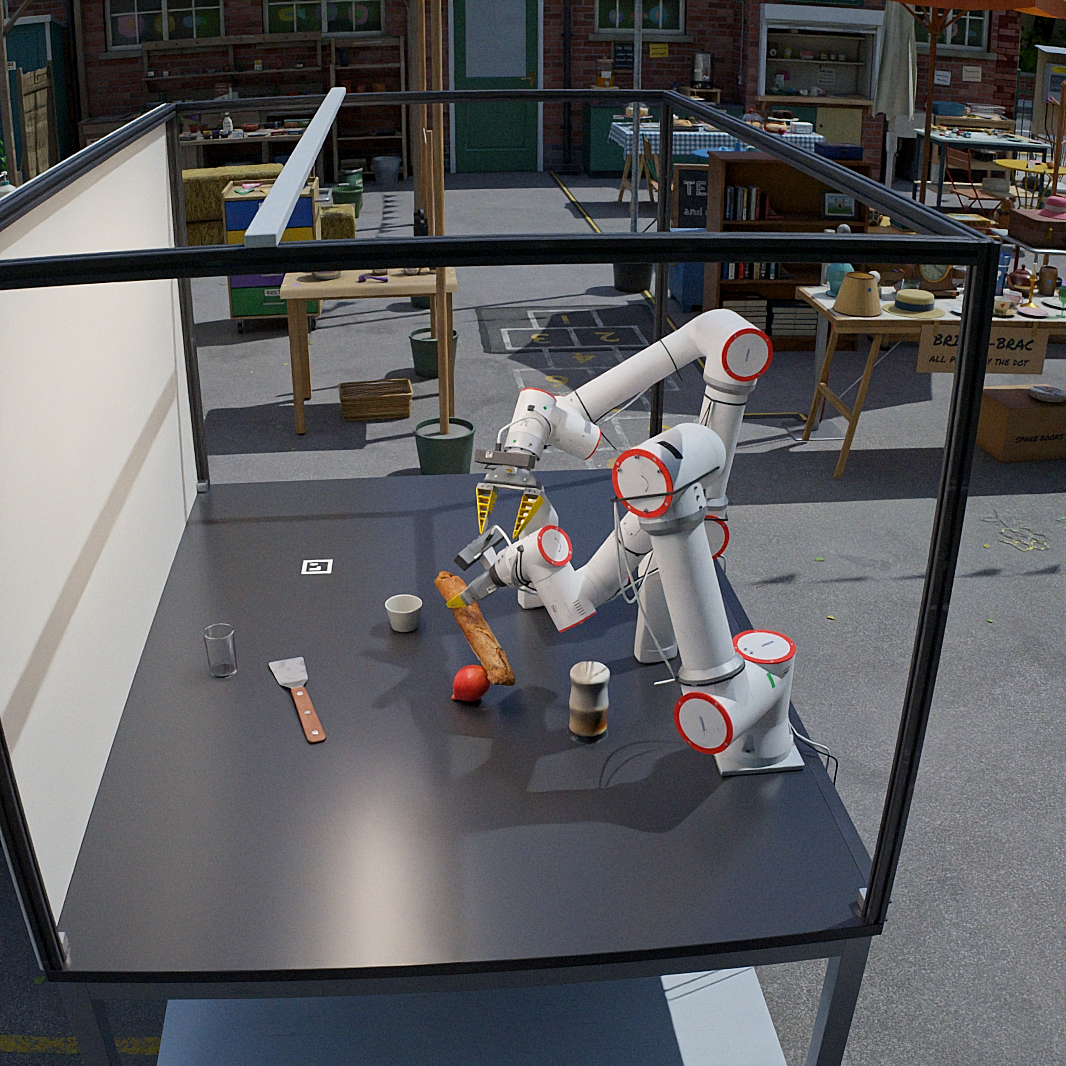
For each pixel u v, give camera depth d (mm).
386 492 3349
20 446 1789
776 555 4618
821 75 12799
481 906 1880
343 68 11996
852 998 1903
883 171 12883
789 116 10976
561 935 1819
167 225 2993
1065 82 7419
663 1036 2224
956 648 3974
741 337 2513
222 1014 2265
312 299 5521
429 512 3229
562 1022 2263
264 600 2792
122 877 1921
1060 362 6937
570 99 3024
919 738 1667
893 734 3533
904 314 4987
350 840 2026
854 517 4928
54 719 1898
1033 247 6905
